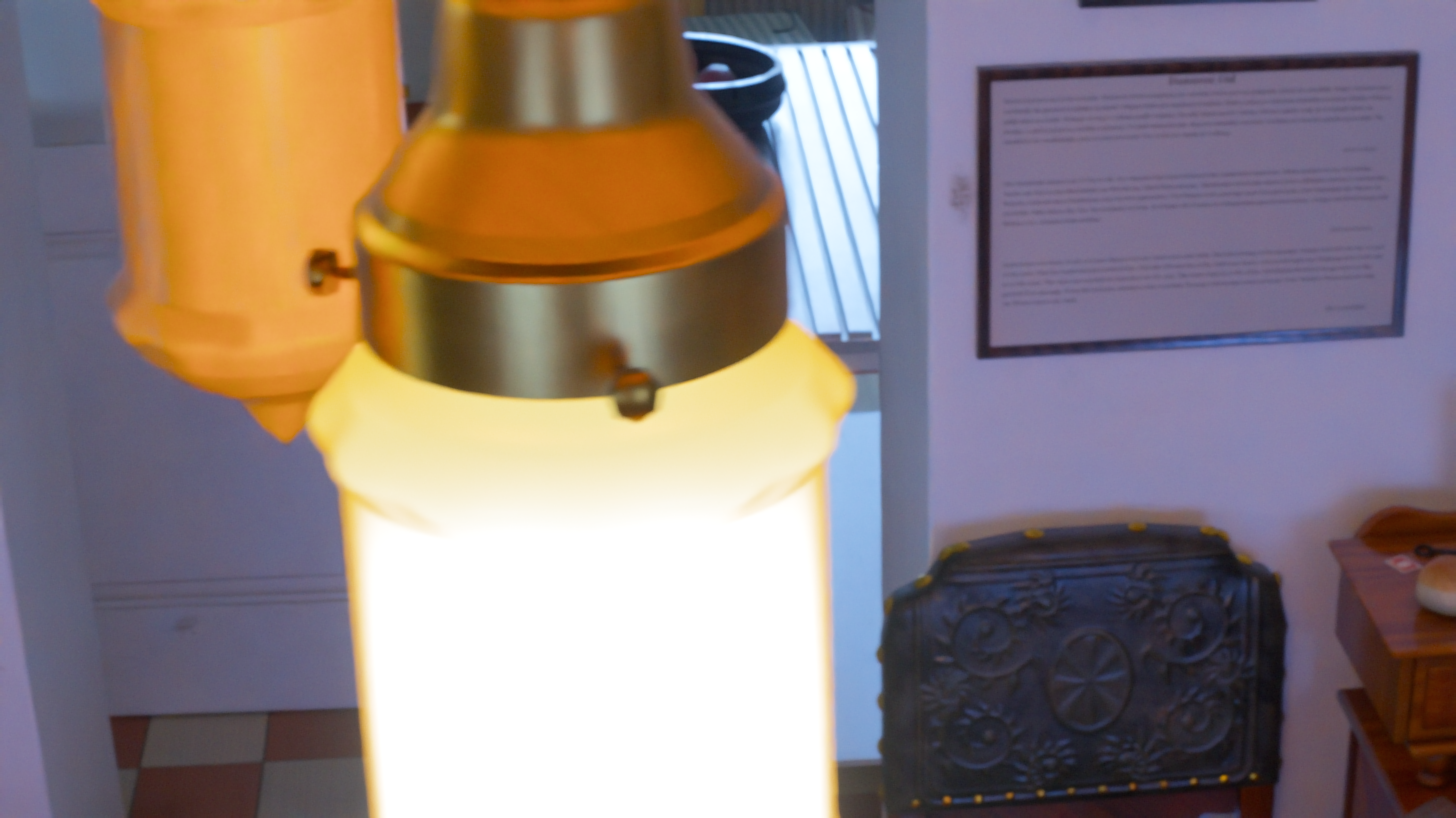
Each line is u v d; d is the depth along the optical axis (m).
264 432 4.468
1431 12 2.907
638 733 0.517
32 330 3.248
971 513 3.103
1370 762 3.009
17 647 3.082
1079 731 3.083
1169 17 2.889
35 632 3.157
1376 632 2.926
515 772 0.522
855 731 4.131
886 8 3.205
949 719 3.069
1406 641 2.833
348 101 0.841
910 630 3.034
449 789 0.530
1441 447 3.115
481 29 0.492
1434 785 2.924
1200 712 3.088
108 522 4.521
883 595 3.603
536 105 0.492
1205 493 3.116
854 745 4.095
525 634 0.509
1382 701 2.914
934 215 2.959
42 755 3.146
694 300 0.495
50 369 3.354
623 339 0.492
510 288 0.488
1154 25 2.892
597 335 0.491
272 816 4.384
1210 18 2.893
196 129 0.829
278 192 0.838
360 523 0.526
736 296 0.502
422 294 0.496
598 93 0.492
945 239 2.971
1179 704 3.082
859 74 4.774
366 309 0.513
